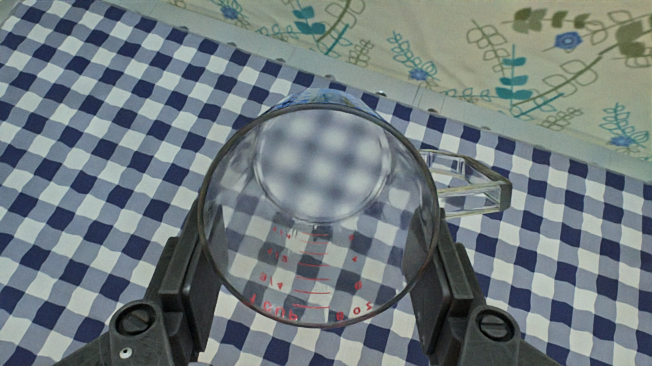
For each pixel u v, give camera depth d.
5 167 0.334
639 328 0.317
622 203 0.357
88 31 0.391
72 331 0.291
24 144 0.343
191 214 0.127
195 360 0.122
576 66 0.313
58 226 0.319
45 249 0.312
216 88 0.375
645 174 0.370
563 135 0.380
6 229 0.315
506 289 0.322
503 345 0.098
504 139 0.374
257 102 0.372
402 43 0.352
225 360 0.290
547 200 0.353
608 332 0.314
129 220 0.324
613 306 0.322
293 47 0.399
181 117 0.362
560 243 0.339
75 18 0.395
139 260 0.313
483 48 0.328
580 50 0.300
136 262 0.312
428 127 0.374
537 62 0.322
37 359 0.283
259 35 0.402
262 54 0.394
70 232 0.318
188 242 0.118
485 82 0.359
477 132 0.375
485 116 0.383
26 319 0.292
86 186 0.332
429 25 0.326
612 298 0.324
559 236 0.341
